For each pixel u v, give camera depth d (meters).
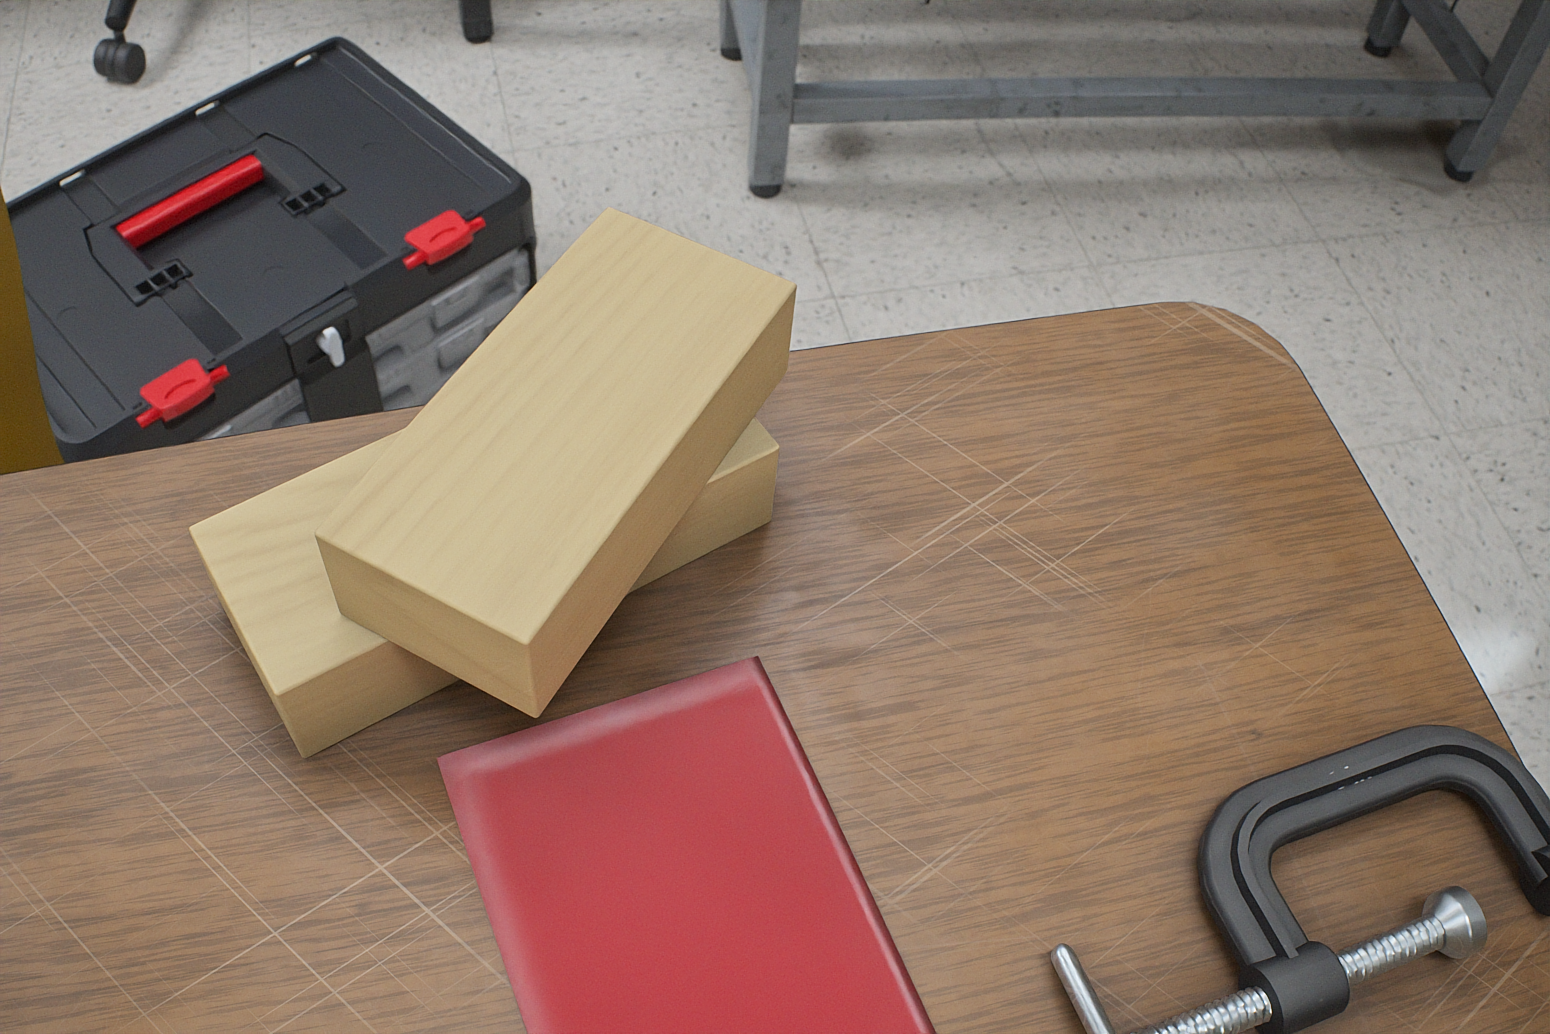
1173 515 0.469
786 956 0.375
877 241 1.606
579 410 0.379
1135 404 0.496
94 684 0.408
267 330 1.148
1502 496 1.457
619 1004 0.364
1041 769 0.413
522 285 1.403
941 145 1.711
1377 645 0.445
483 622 0.341
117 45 1.669
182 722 0.403
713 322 0.400
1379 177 1.746
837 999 0.369
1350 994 0.378
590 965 0.369
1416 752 0.407
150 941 0.366
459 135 1.300
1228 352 0.513
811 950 0.376
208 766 0.396
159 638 0.418
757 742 0.411
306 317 1.171
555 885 0.381
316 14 1.797
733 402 0.405
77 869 0.375
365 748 0.403
